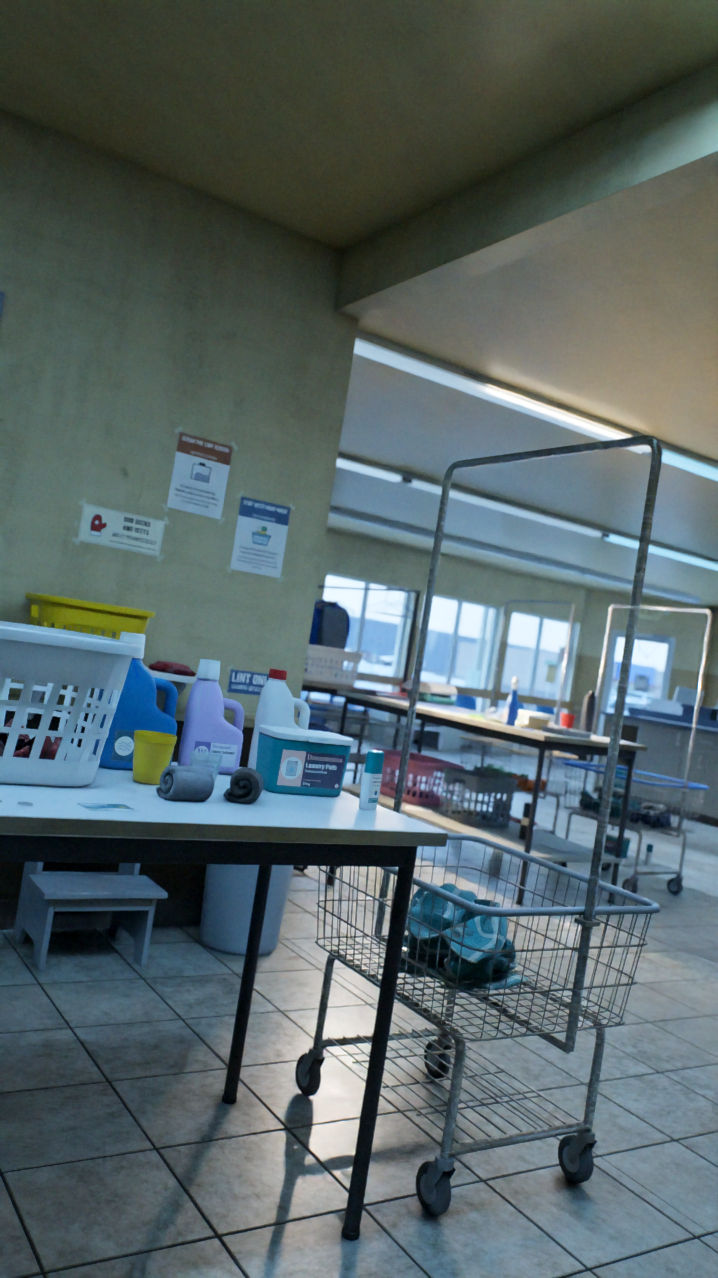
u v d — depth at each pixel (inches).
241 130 121.22
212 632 145.54
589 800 235.01
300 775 81.55
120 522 136.99
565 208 110.11
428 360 197.82
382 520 440.74
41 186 128.43
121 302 135.06
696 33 91.11
